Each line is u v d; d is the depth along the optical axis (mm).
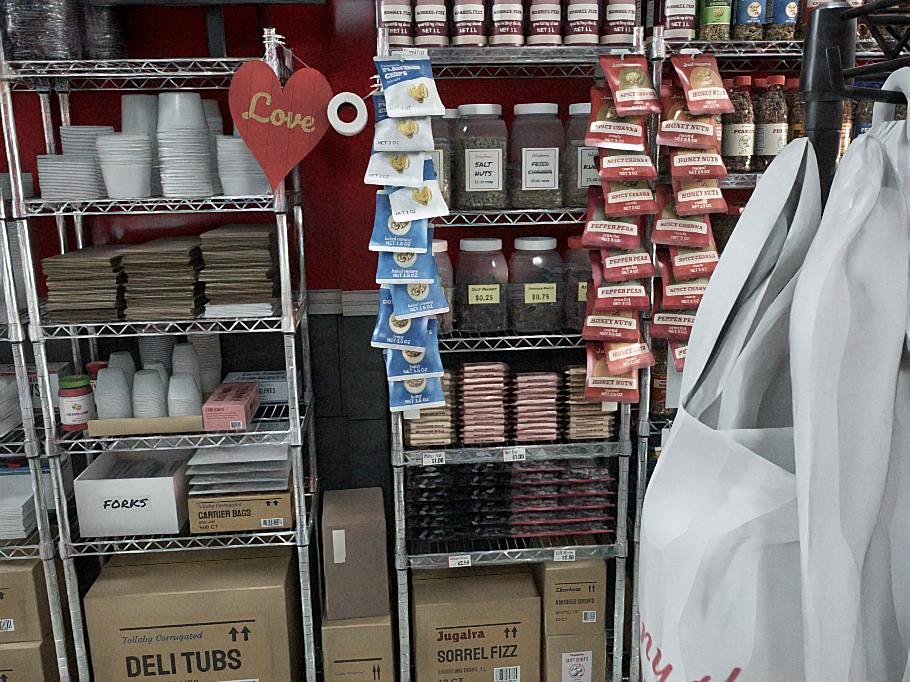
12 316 1793
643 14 1970
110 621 1992
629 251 1787
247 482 1987
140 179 1793
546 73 2104
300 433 1908
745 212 350
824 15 400
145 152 1792
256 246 1825
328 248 2168
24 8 1673
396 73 1667
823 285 267
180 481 1988
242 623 2028
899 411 294
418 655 2111
